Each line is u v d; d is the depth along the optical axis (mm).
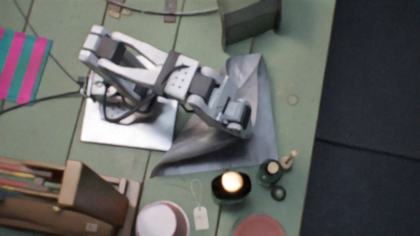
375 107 1656
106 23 1059
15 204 966
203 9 1064
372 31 1713
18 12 1066
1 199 955
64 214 961
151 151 1000
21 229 969
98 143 1002
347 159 1620
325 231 1572
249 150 996
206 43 1048
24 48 1044
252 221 832
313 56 1040
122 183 953
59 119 1015
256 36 1050
